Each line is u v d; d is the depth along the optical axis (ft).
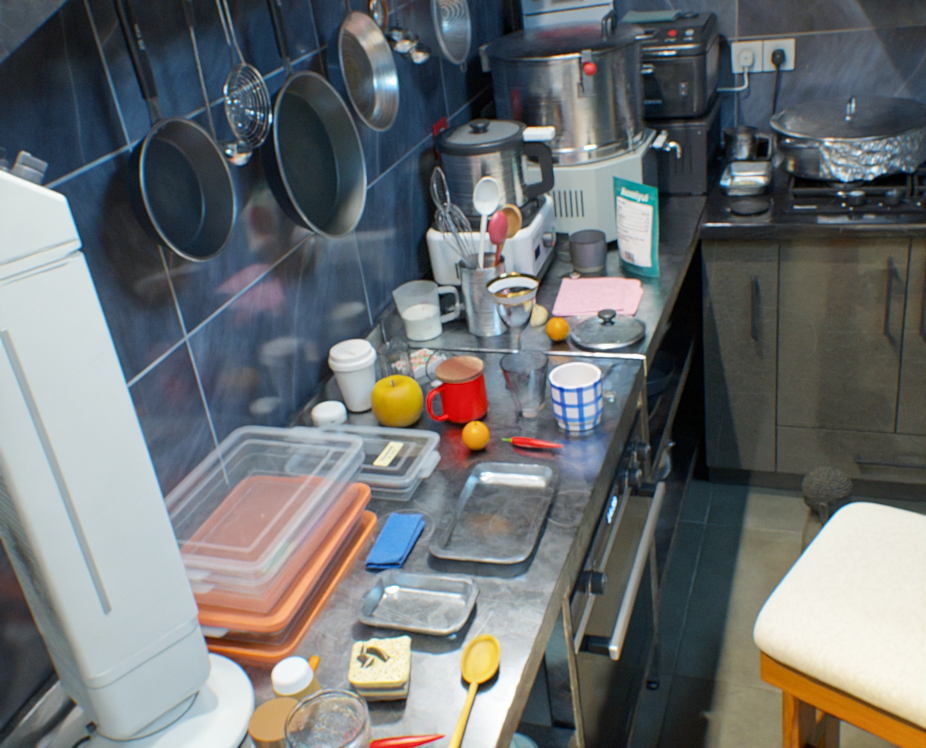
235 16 5.649
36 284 3.363
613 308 7.530
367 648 4.525
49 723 4.508
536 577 5.054
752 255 8.903
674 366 8.652
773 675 5.829
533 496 5.640
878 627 5.550
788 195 9.059
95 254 4.696
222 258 5.622
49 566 3.681
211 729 4.330
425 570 5.199
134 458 3.773
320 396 6.600
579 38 8.250
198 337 5.451
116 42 4.775
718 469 10.305
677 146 8.819
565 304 7.705
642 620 7.437
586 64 7.934
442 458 6.088
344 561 5.280
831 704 5.633
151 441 5.131
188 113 5.290
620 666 7.170
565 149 8.338
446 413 6.399
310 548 5.119
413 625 4.737
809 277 8.847
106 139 4.734
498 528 5.425
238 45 5.685
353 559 5.326
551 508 5.532
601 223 8.533
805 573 5.974
